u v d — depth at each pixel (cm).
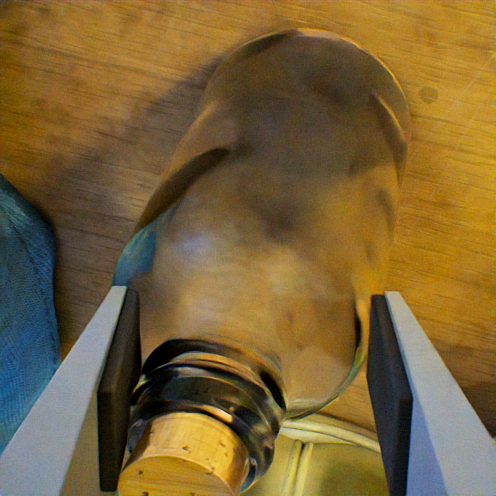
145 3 21.4
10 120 23.5
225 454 13.9
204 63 21.9
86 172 23.9
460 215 22.7
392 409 13.5
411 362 13.8
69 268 25.5
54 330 25.6
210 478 13.6
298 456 25.0
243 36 21.4
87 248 25.1
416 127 21.8
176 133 22.9
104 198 24.2
